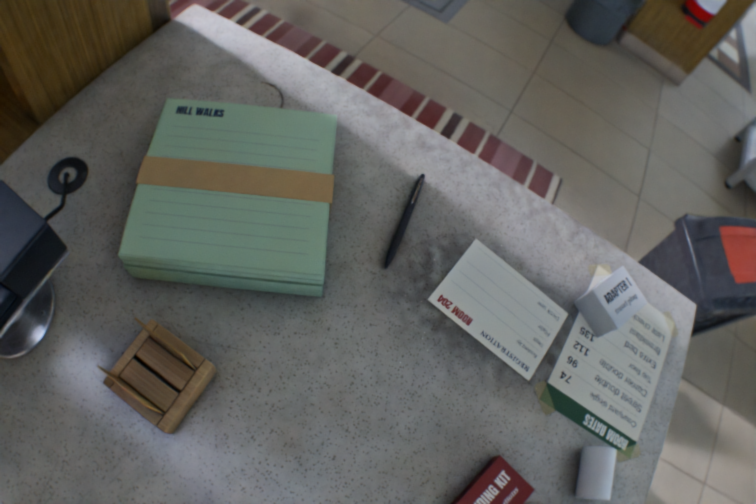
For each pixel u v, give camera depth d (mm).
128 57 592
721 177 1946
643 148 1877
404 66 1762
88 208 487
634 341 557
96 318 439
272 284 471
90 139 525
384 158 598
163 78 587
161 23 626
